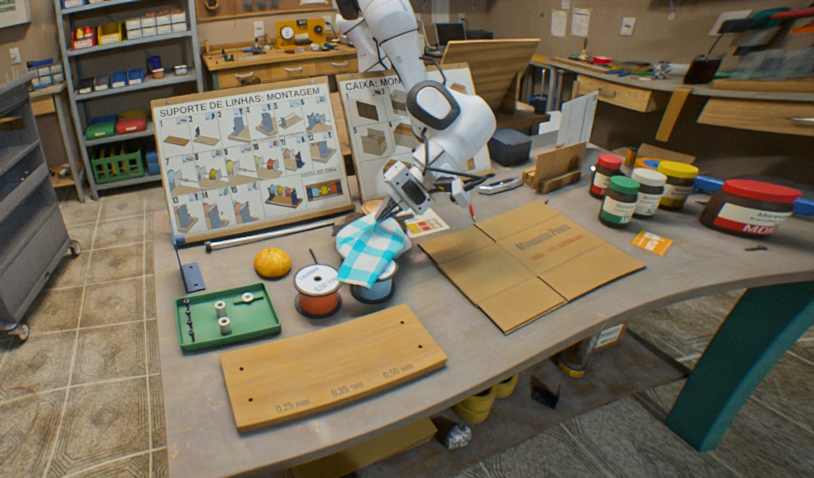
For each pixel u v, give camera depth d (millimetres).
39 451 1110
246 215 934
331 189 986
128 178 2826
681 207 825
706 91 1577
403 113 1056
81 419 1201
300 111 994
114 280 1961
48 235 1848
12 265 1514
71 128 2938
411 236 868
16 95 1631
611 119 2501
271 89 986
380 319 629
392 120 1046
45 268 1775
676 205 820
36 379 1349
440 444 892
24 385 1323
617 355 1069
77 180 2684
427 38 3544
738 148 1945
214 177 929
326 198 980
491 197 983
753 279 650
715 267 665
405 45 869
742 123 1535
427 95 751
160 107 922
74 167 2647
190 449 441
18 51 2602
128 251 2203
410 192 741
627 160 1055
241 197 936
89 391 1311
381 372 527
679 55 2067
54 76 2616
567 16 2707
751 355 915
